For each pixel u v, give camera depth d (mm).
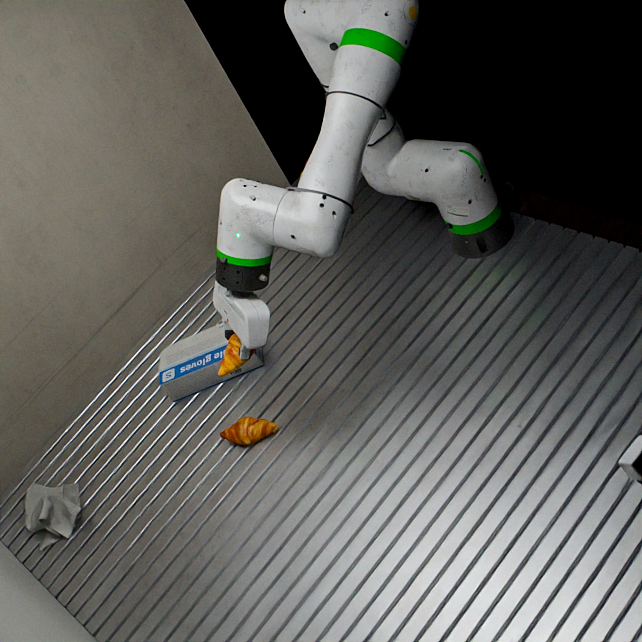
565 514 1591
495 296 1953
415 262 2087
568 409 1724
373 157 1918
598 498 1592
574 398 1735
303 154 4024
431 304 1990
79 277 2125
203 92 2204
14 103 1827
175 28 2069
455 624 1533
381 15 1551
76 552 1845
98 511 1895
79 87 1936
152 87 2086
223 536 1762
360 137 1571
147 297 2306
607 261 1927
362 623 1567
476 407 1791
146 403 2061
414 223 2174
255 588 1669
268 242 1573
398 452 1775
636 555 1522
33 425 2164
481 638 1492
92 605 1746
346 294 2086
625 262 1912
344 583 1625
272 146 4142
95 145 2027
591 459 1644
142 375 2119
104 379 2152
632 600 1476
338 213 1556
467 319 1938
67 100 1926
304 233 1539
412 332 1955
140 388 2093
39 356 2112
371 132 1597
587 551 1537
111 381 2141
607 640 1446
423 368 1884
